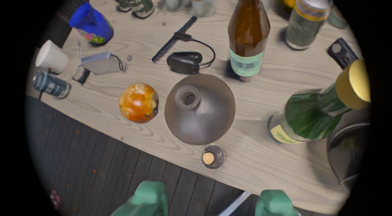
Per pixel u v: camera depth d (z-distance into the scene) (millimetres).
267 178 277
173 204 1177
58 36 1369
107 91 441
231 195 1081
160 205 79
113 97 428
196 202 1135
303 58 309
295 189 258
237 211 1042
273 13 354
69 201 1474
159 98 384
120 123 399
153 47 431
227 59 358
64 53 525
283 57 322
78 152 1583
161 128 362
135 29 474
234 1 394
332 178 243
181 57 334
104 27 445
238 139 309
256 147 296
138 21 480
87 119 439
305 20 235
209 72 363
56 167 1648
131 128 385
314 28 243
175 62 344
